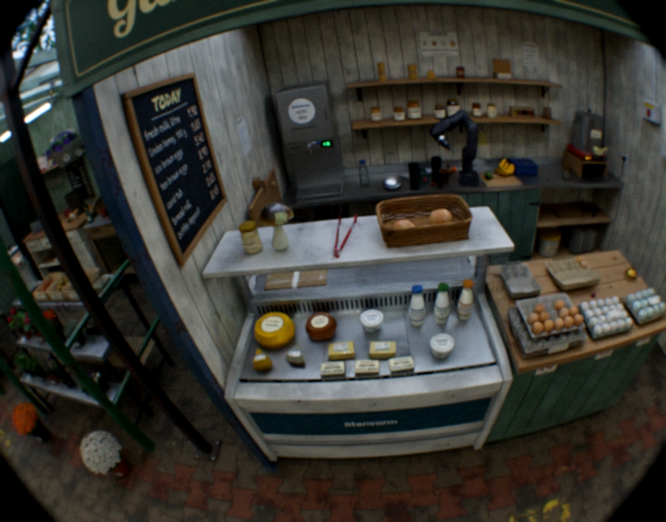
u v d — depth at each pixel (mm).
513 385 1230
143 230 925
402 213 1361
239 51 1774
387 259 1178
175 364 2496
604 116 2199
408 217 1367
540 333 1090
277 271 1233
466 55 2150
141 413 2089
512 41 2019
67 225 3158
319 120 2213
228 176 1606
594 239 2561
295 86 2291
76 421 1983
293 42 2199
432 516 1327
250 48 1972
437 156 2394
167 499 1512
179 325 1074
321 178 2575
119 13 501
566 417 1442
